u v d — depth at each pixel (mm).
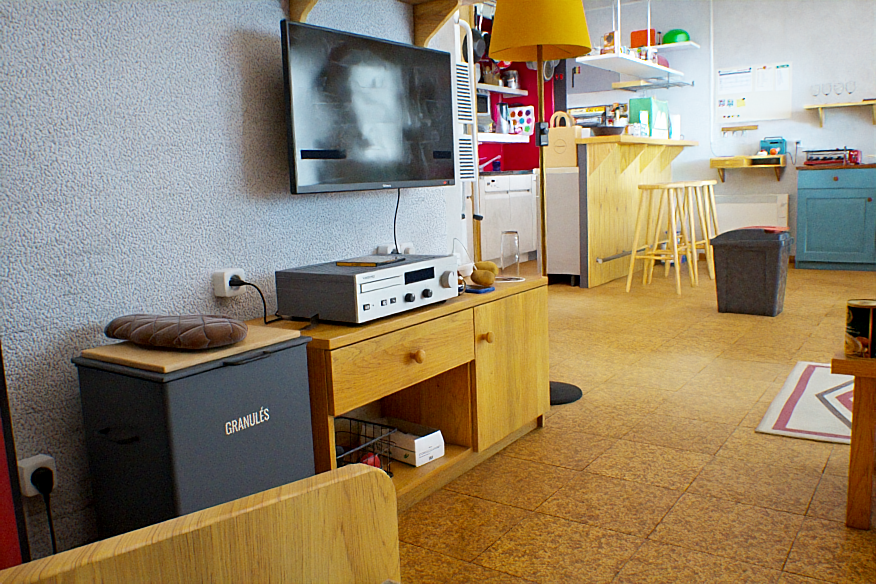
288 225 2027
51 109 1472
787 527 1743
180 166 1732
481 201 6539
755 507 1856
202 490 1374
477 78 7007
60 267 1507
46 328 1489
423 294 1908
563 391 2853
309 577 690
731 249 4271
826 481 1985
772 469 2084
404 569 1634
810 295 4842
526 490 2024
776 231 4175
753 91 6436
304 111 1865
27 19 1421
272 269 1987
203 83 1772
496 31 2633
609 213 5746
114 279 1608
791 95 6274
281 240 2008
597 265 5601
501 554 1683
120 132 1601
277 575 656
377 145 2106
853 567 1548
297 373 1563
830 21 6019
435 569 1630
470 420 2136
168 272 1721
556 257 5627
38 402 1482
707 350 3493
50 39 1461
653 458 2209
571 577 1573
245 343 1472
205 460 1377
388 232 2387
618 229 5916
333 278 1735
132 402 1361
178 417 1323
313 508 690
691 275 5349
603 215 5649
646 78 6869
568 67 7391
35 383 1475
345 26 2170
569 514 1868
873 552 1604
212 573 596
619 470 2131
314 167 1905
